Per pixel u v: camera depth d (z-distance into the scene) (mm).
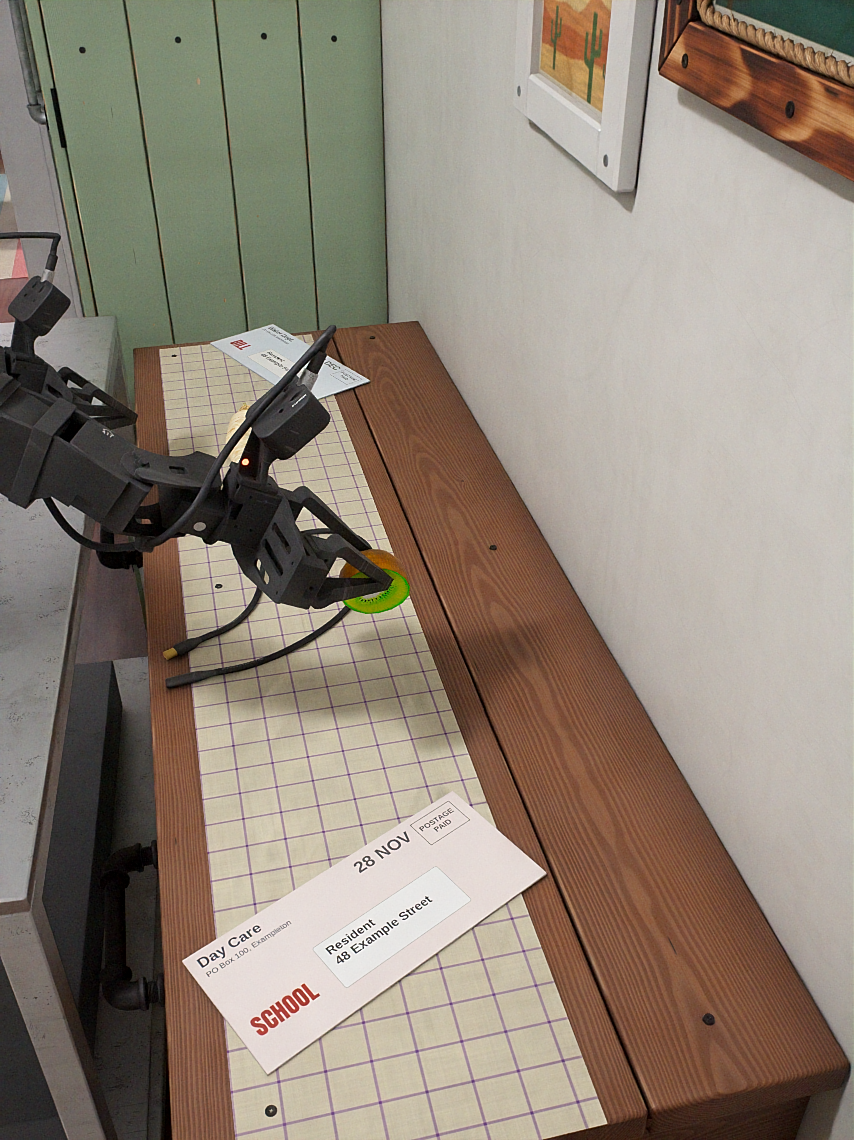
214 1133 657
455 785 882
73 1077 896
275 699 965
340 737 927
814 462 640
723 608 782
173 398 1437
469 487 1254
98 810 1525
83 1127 938
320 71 1631
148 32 1551
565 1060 692
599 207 904
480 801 868
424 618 1060
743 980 739
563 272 1008
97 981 1401
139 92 1592
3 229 4474
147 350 1560
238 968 744
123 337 1789
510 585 1102
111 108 1595
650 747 916
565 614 1063
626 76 777
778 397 670
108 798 1614
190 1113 667
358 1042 703
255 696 969
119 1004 867
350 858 819
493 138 1160
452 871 809
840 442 612
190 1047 702
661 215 793
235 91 1620
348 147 1701
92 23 1529
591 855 825
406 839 833
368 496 1238
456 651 1019
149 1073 1320
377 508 1220
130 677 1900
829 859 686
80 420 741
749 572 737
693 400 783
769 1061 692
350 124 1683
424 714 949
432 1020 715
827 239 597
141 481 729
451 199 1363
